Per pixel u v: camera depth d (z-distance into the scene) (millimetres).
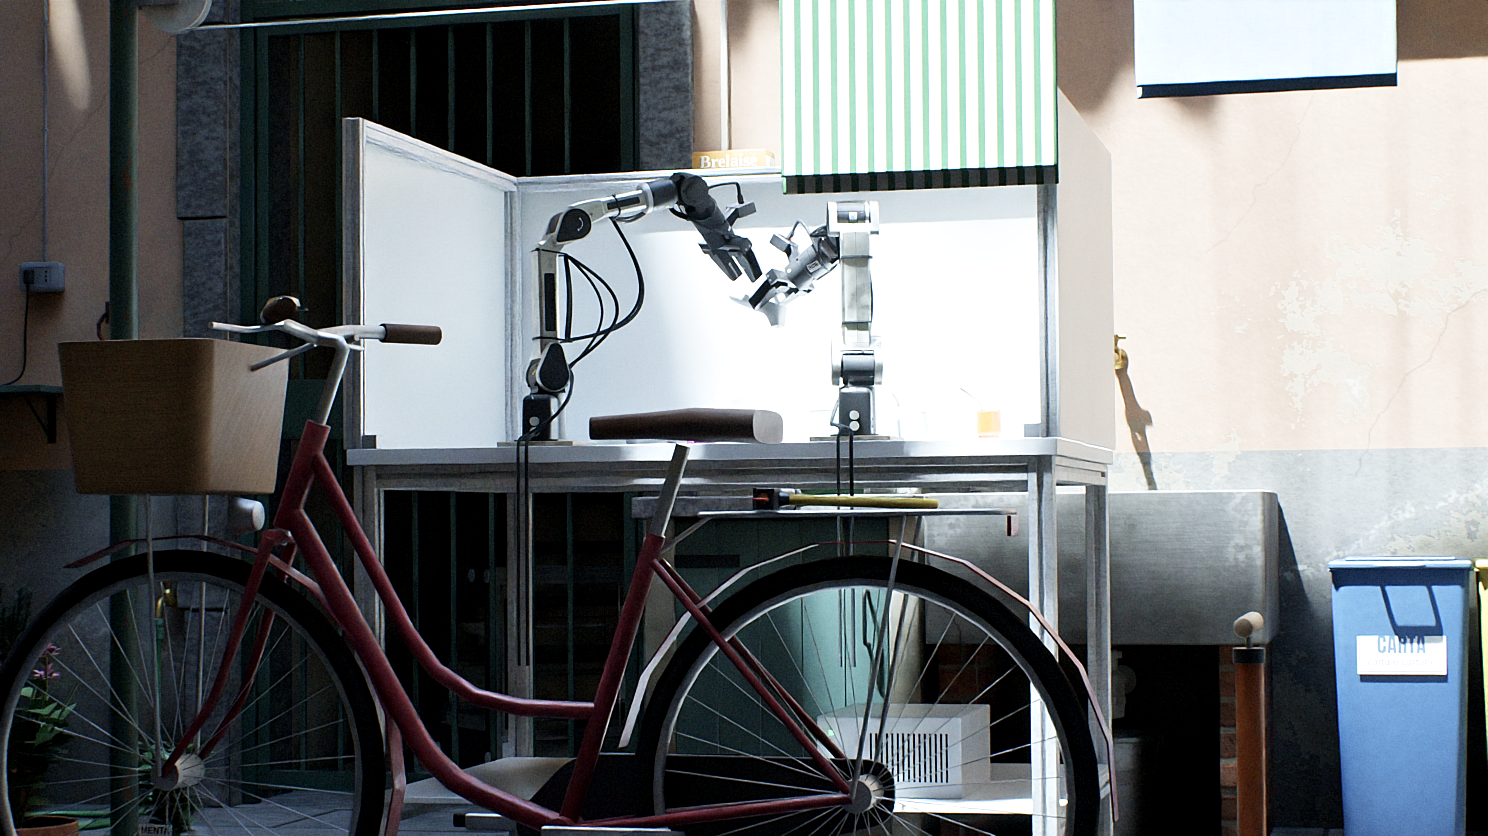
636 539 6819
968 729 4887
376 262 5097
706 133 6732
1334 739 6292
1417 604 5856
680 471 3907
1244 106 6397
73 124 7179
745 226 5734
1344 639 5896
